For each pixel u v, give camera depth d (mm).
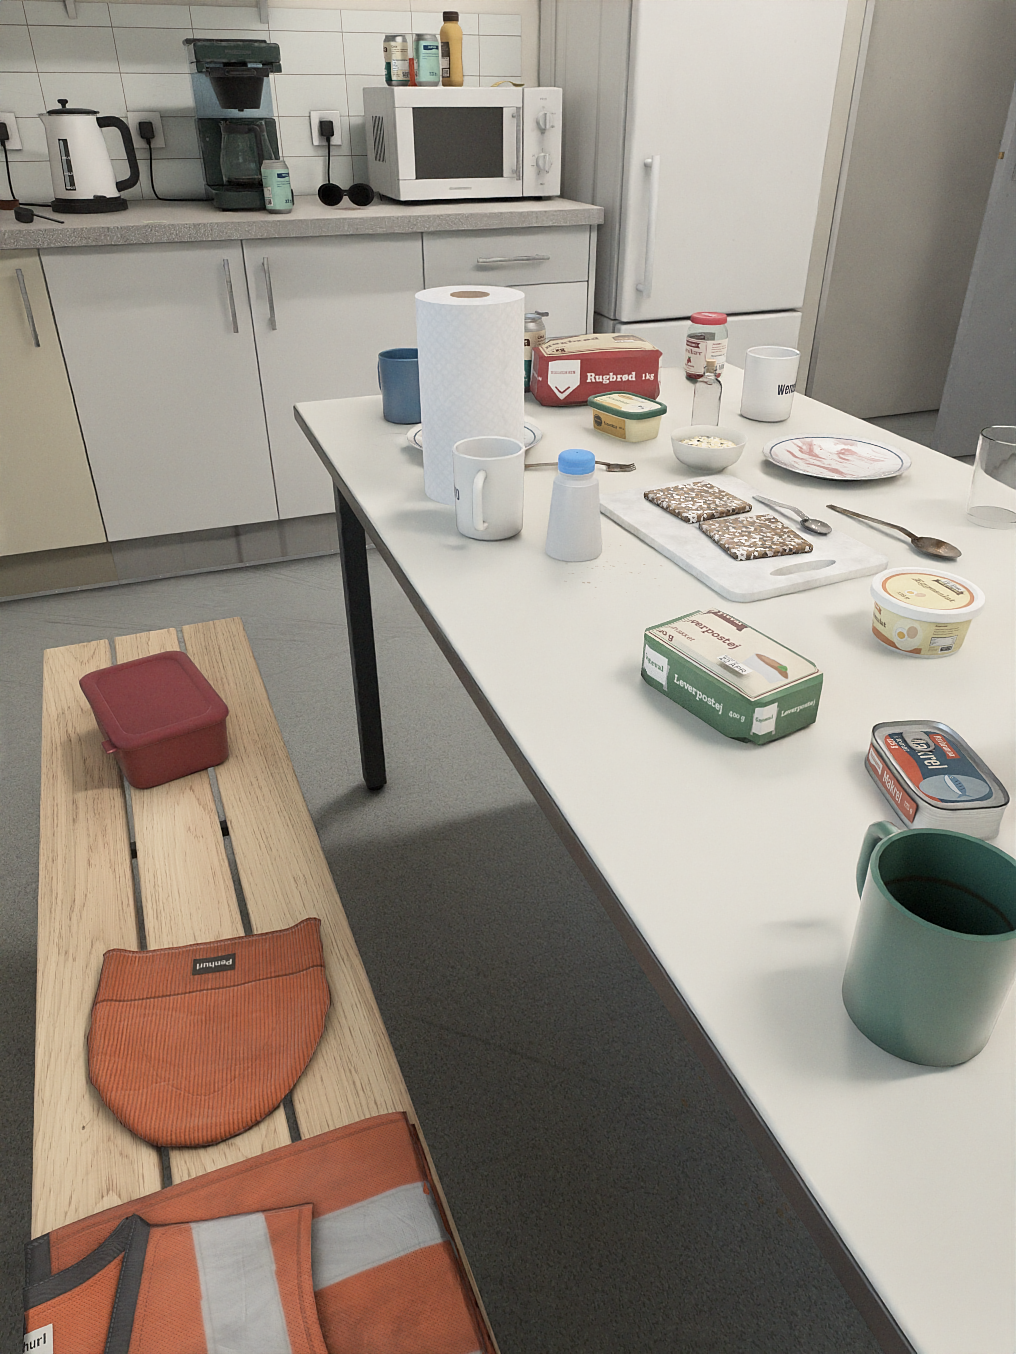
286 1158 745
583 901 1625
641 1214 1171
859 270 3678
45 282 2222
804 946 560
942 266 3802
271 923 969
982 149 3611
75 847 1066
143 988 886
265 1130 775
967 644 869
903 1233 419
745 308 2778
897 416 4083
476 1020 1416
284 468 2612
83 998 888
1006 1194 434
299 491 2659
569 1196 1190
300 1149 751
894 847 500
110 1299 655
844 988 519
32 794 1870
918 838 503
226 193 2392
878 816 661
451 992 1460
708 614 804
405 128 2456
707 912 583
